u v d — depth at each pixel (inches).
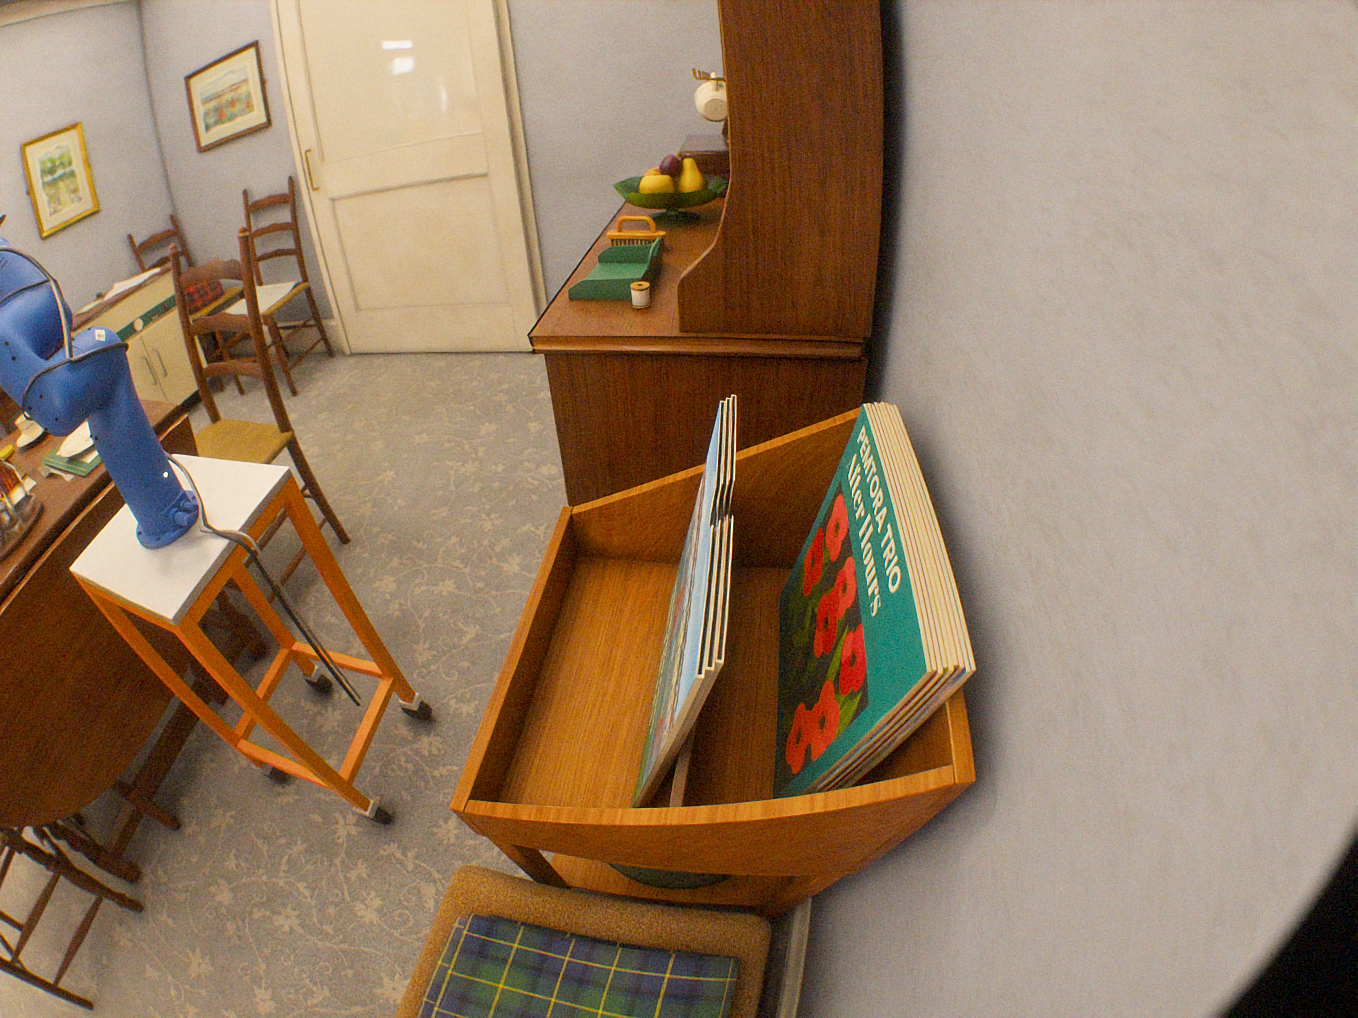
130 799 28.02
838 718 15.88
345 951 25.64
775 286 26.66
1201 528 5.08
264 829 34.35
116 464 22.69
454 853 34.42
